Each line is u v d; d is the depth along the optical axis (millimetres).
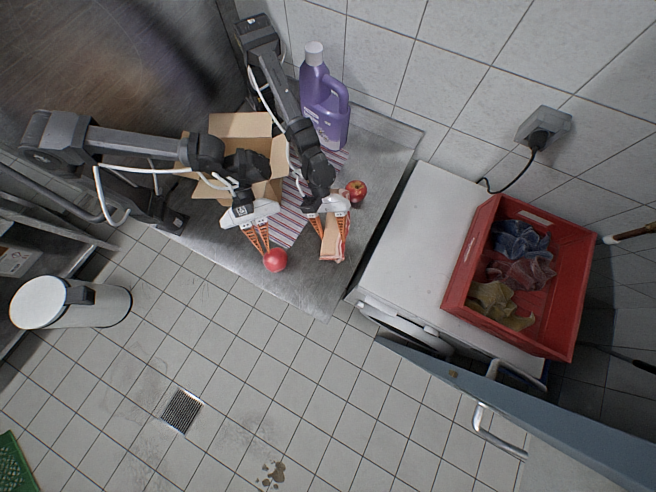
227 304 1578
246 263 783
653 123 532
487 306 681
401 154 909
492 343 722
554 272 735
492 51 557
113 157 643
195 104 792
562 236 768
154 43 609
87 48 505
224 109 912
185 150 450
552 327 684
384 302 814
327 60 775
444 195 869
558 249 799
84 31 490
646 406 932
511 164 784
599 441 264
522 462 1329
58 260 1459
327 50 746
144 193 664
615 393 1040
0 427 1373
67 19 462
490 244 804
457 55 596
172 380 1446
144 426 1376
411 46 627
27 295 1165
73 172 488
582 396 1151
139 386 1436
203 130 869
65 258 1463
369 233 814
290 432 1369
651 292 982
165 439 1358
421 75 677
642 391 963
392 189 864
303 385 1439
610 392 1057
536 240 762
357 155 907
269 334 1524
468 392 533
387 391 1430
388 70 709
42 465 1321
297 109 553
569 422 299
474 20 526
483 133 738
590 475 1312
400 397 1421
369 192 861
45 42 451
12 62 427
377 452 1341
